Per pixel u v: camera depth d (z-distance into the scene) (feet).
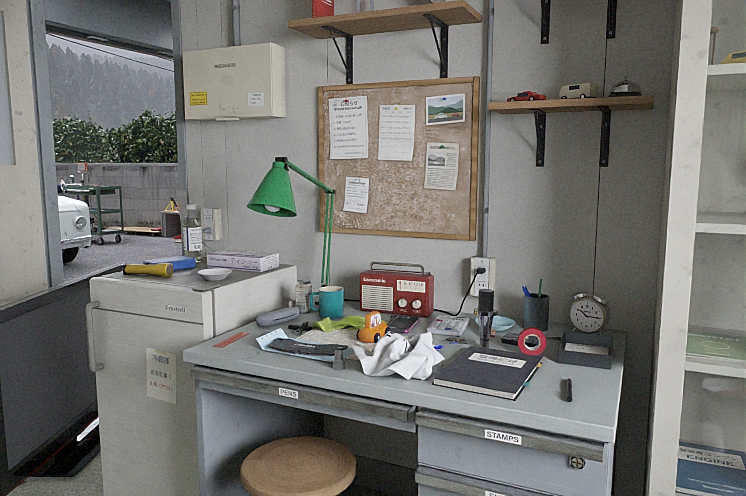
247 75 6.772
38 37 8.980
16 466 6.833
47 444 7.446
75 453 7.859
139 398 6.049
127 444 6.217
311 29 6.167
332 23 5.901
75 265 22.596
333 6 6.400
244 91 6.818
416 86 6.196
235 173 7.413
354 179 6.644
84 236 21.848
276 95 6.752
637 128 5.378
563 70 5.590
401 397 4.165
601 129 5.495
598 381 4.315
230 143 7.388
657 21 5.203
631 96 4.836
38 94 8.992
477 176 6.056
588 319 5.364
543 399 3.988
